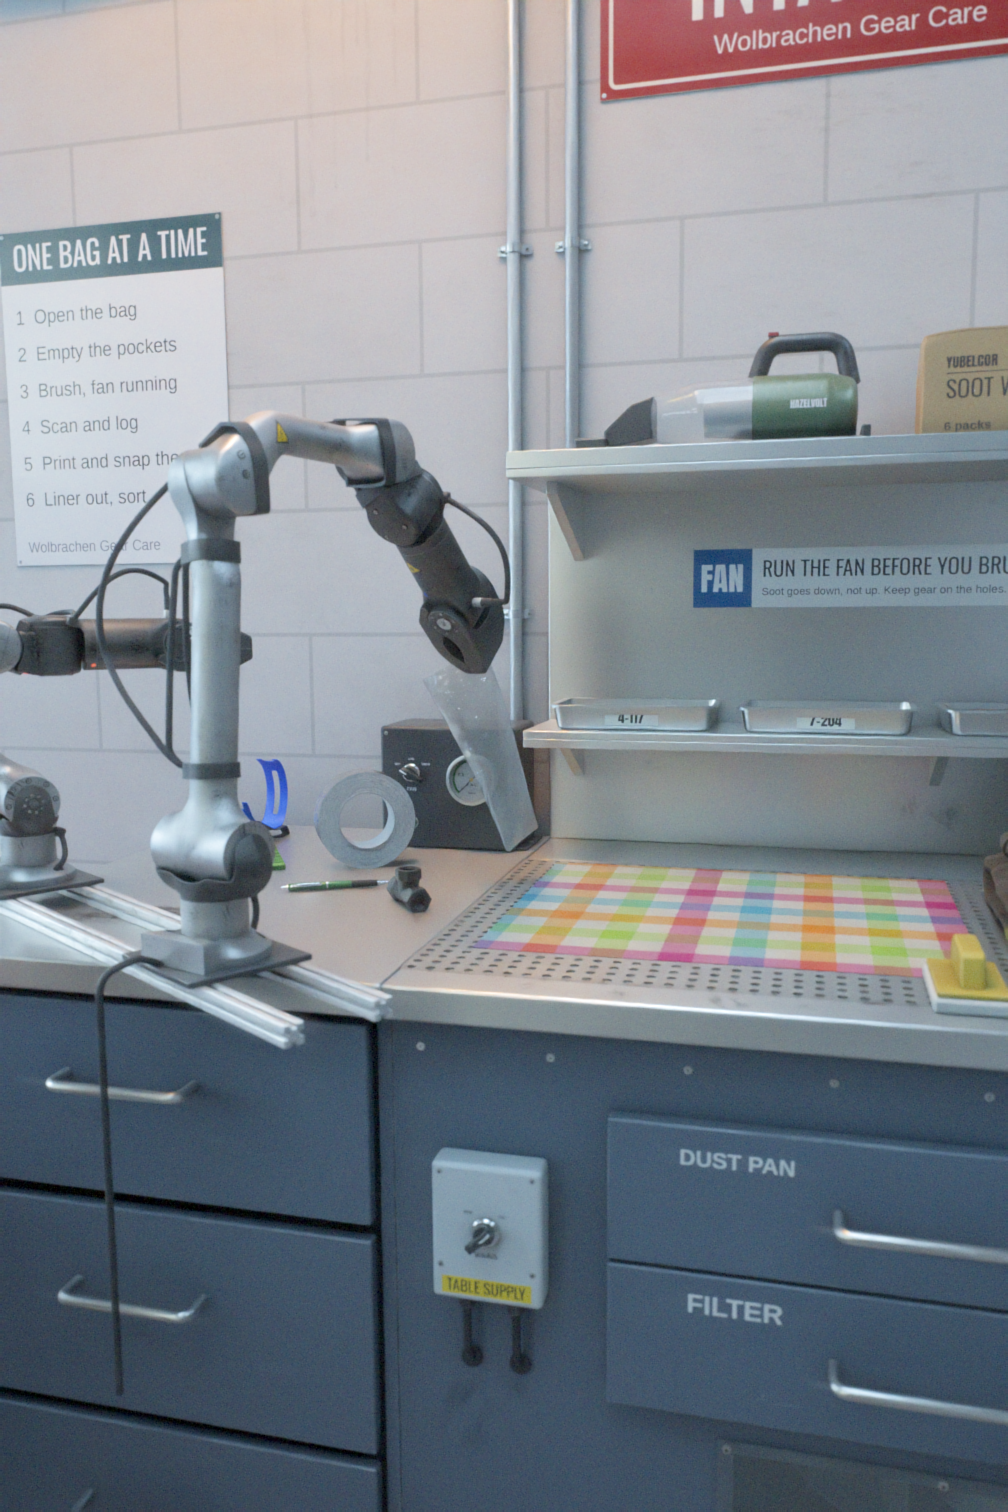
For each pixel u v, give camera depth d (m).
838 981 1.144
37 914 1.342
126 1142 1.255
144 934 1.133
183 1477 1.289
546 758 1.901
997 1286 1.039
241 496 1.098
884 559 1.692
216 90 1.904
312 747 2.002
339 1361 1.222
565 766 1.848
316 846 1.817
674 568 1.769
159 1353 1.278
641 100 1.742
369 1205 1.192
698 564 1.759
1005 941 1.276
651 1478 1.169
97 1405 1.620
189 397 1.978
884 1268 1.062
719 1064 1.100
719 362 1.760
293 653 1.990
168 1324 1.270
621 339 1.791
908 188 1.667
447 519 1.894
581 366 1.811
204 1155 1.233
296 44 1.862
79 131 1.973
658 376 1.784
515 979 1.157
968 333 1.432
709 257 1.745
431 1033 1.170
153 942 1.126
